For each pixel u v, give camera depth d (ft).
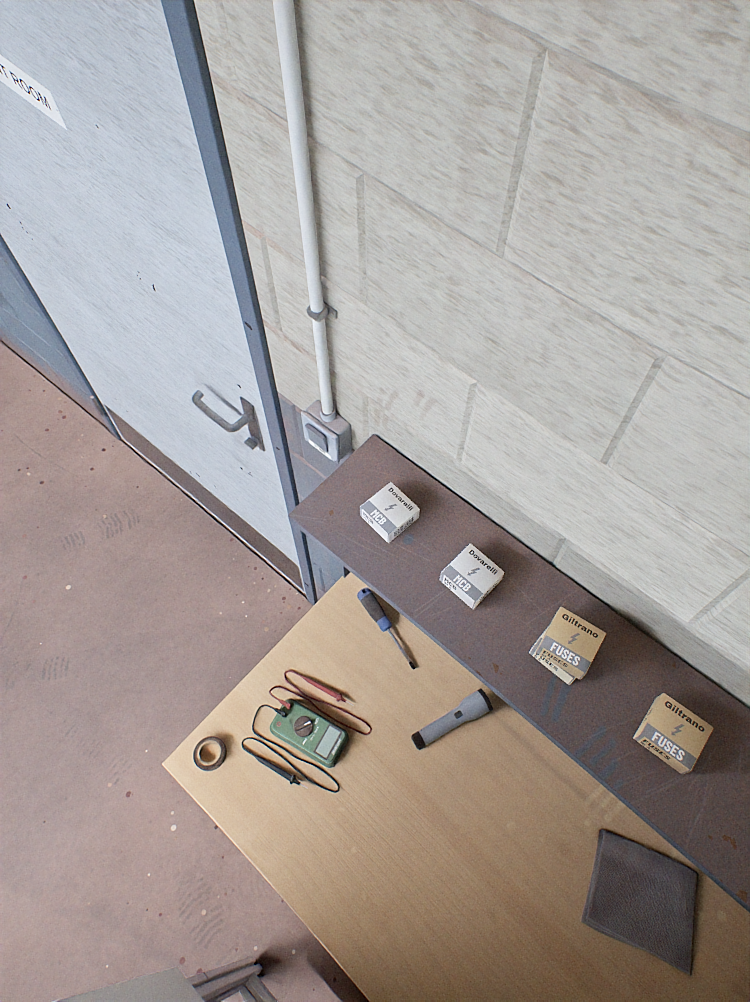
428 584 3.623
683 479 2.632
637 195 2.018
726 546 2.740
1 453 9.079
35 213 5.545
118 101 3.622
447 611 3.554
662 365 2.360
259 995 5.871
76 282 6.025
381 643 4.960
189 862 6.931
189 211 3.863
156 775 7.284
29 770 7.319
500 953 4.140
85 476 8.938
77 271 5.813
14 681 7.732
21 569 8.337
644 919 4.217
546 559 3.718
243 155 3.168
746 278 1.972
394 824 4.424
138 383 6.880
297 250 3.366
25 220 5.815
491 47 2.036
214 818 4.436
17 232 6.169
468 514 3.823
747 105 1.715
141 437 8.388
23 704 7.619
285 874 4.299
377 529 3.729
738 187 1.835
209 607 8.126
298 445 5.086
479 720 4.721
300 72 2.547
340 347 3.697
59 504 8.745
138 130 3.672
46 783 7.262
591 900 4.244
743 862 3.068
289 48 2.458
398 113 2.406
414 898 4.250
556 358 2.646
